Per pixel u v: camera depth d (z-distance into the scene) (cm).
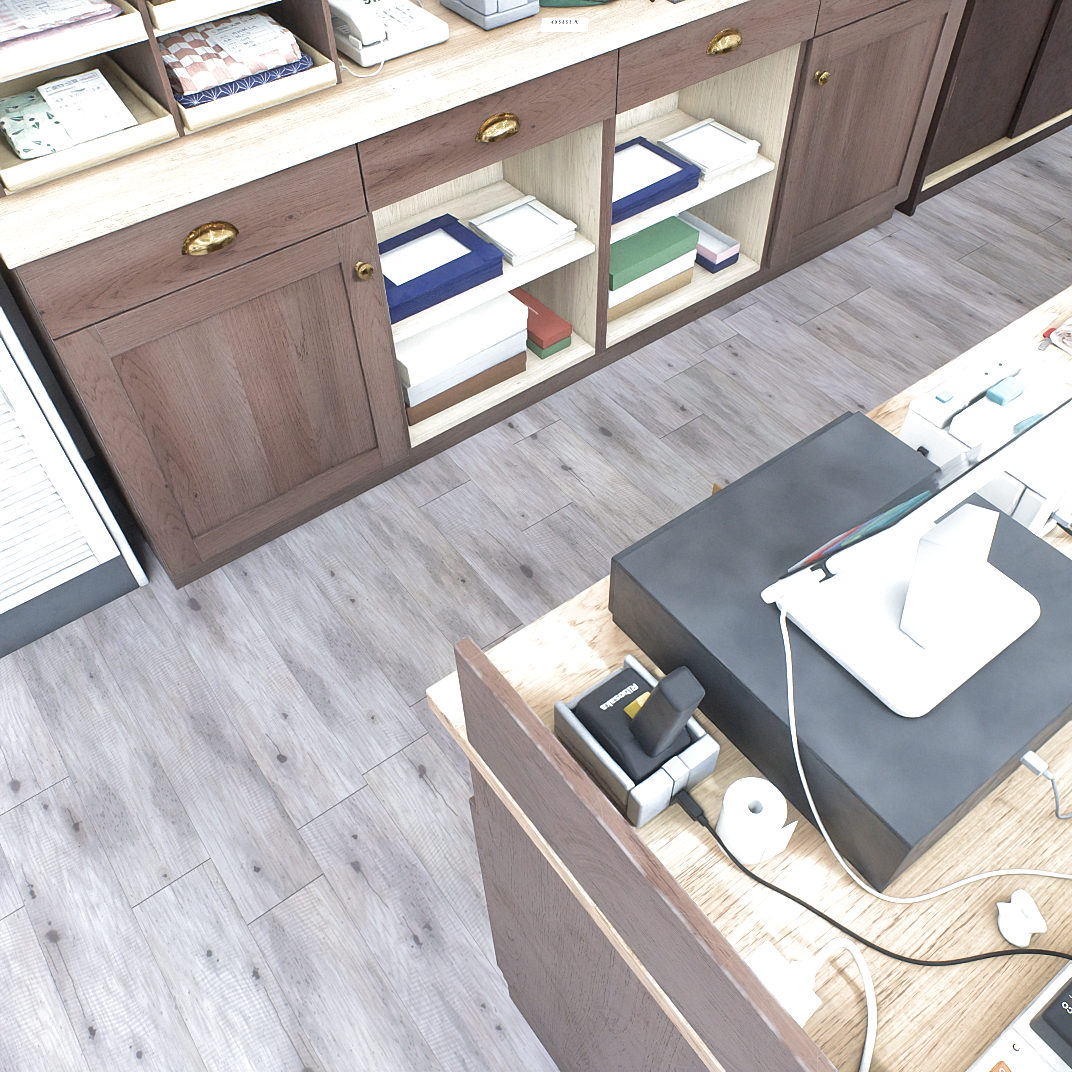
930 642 79.3
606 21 187.4
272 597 211.2
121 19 143.4
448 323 226.9
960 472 68.7
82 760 186.8
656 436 241.2
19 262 143.2
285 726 190.7
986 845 80.8
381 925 165.5
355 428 211.8
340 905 167.9
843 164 262.7
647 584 86.7
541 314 247.9
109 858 174.1
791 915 77.5
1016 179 314.8
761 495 93.4
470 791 181.1
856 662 79.5
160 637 205.0
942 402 99.4
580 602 97.9
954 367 119.9
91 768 185.7
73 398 185.2
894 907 77.7
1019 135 313.4
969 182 314.2
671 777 80.2
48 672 199.9
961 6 249.7
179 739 189.3
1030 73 296.5
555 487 230.6
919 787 73.7
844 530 90.3
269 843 175.3
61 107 157.7
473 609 208.1
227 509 203.5
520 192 241.1
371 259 185.2
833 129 250.3
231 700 194.7
